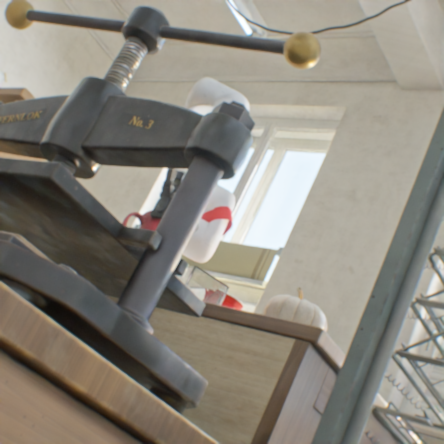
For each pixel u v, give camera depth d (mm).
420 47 4641
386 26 4613
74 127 1119
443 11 4731
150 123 1062
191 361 1256
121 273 1055
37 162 883
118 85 1194
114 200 5865
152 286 909
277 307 1281
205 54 6155
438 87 4884
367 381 1071
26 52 5802
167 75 6390
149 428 826
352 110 5179
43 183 879
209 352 1249
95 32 6264
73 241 1023
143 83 6546
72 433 765
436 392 1243
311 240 4734
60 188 869
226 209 1869
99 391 764
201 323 1290
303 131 5519
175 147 1009
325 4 5135
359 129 5052
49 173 859
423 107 4891
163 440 846
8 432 704
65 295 780
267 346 1201
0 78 5650
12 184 929
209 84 1819
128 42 1220
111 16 6262
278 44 1129
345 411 1037
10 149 1252
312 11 5250
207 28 5929
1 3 5587
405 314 1100
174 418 857
